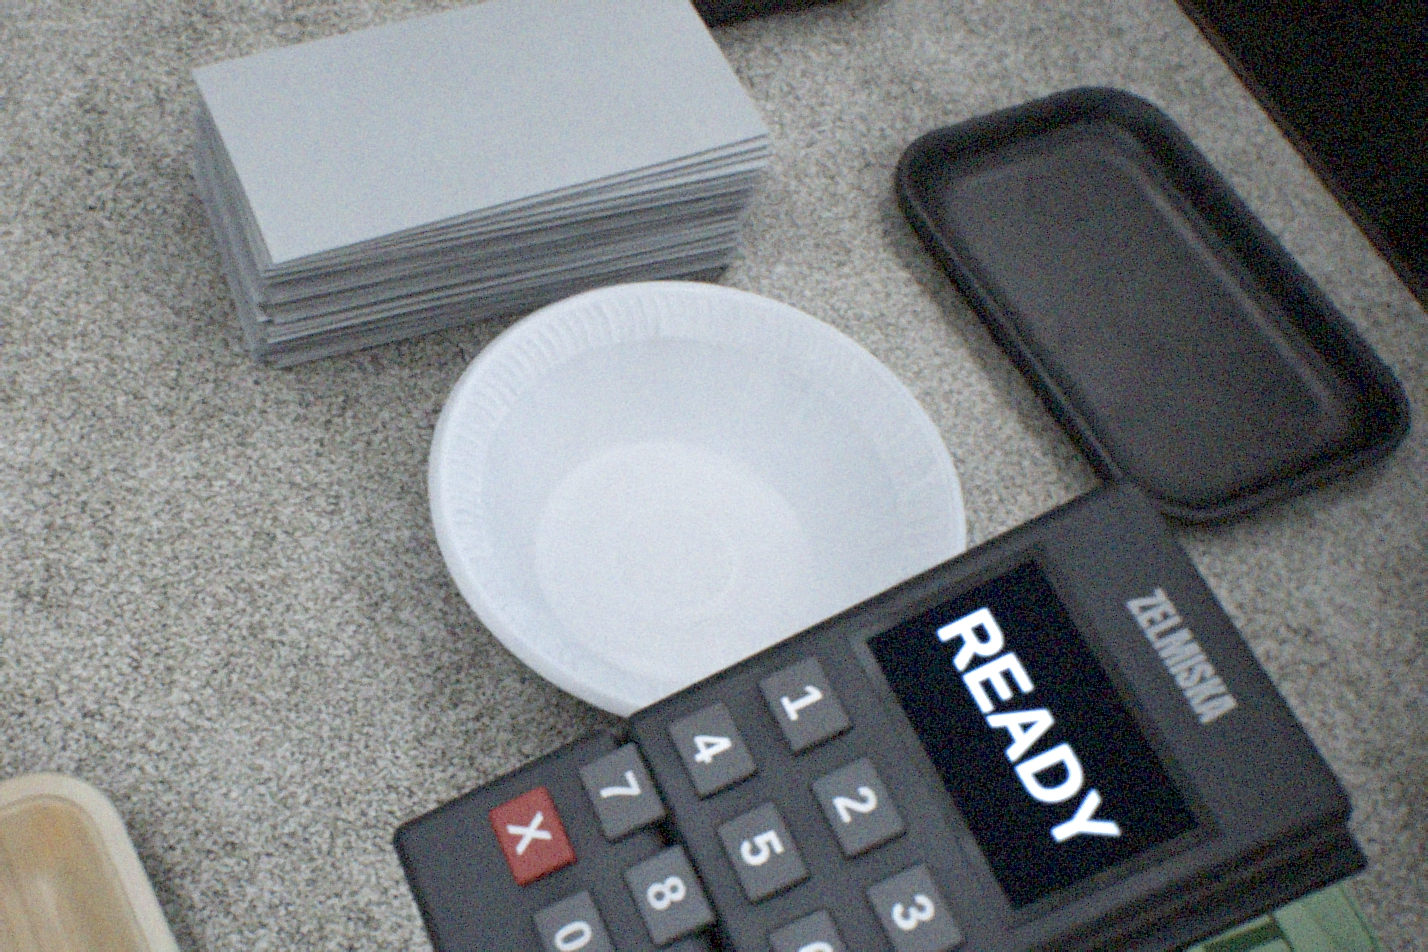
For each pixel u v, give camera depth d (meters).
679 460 0.564
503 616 0.486
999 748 0.360
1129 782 0.350
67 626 0.520
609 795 0.380
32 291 0.583
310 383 0.571
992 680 0.365
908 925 0.351
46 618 0.521
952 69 0.664
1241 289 0.615
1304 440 0.583
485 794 0.392
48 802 0.472
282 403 0.566
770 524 0.554
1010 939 0.347
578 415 0.554
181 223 0.602
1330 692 0.536
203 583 0.531
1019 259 0.616
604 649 0.528
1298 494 0.561
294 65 0.565
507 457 0.535
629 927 0.371
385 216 0.534
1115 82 0.666
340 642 0.523
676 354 0.555
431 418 0.567
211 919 0.478
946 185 0.631
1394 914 0.501
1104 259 0.618
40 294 0.582
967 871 0.354
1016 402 0.585
